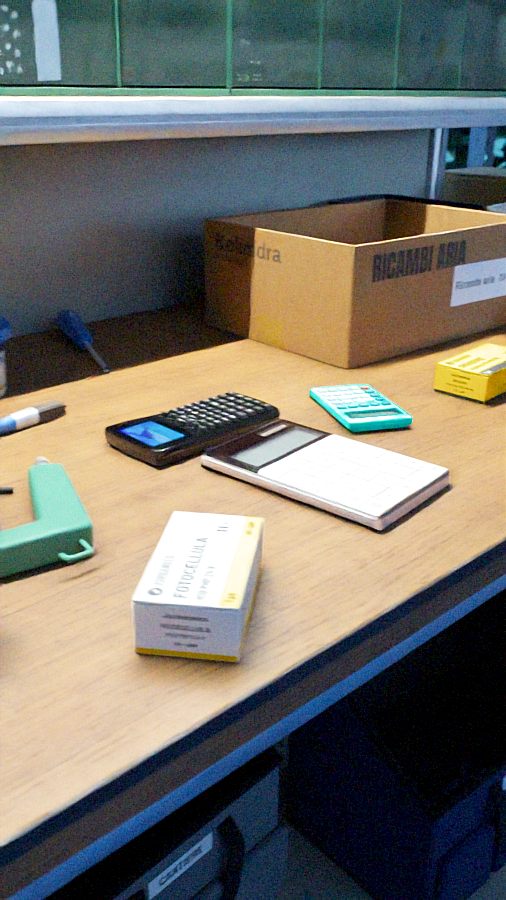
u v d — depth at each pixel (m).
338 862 1.245
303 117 1.041
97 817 0.409
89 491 0.688
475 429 0.824
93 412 0.852
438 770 1.413
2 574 0.563
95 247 1.160
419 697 1.464
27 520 0.642
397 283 1.001
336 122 1.076
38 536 0.571
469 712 1.515
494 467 0.742
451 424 0.835
